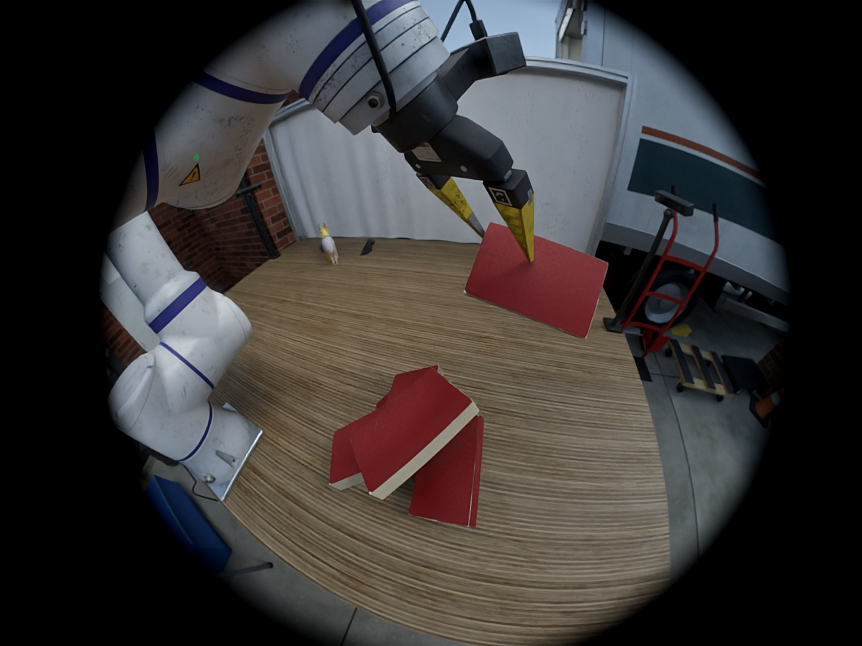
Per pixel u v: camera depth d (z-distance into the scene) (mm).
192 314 274
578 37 1181
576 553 233
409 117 113
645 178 849
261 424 419
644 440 358
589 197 786
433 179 214
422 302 748
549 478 342
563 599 177
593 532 253
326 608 435
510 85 579
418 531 289
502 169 134
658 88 504
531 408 456
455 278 853
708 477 634
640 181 873
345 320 693
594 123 579
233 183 127
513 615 171
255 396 475
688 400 1029
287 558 222
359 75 74
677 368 1236
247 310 766
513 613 174
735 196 604
